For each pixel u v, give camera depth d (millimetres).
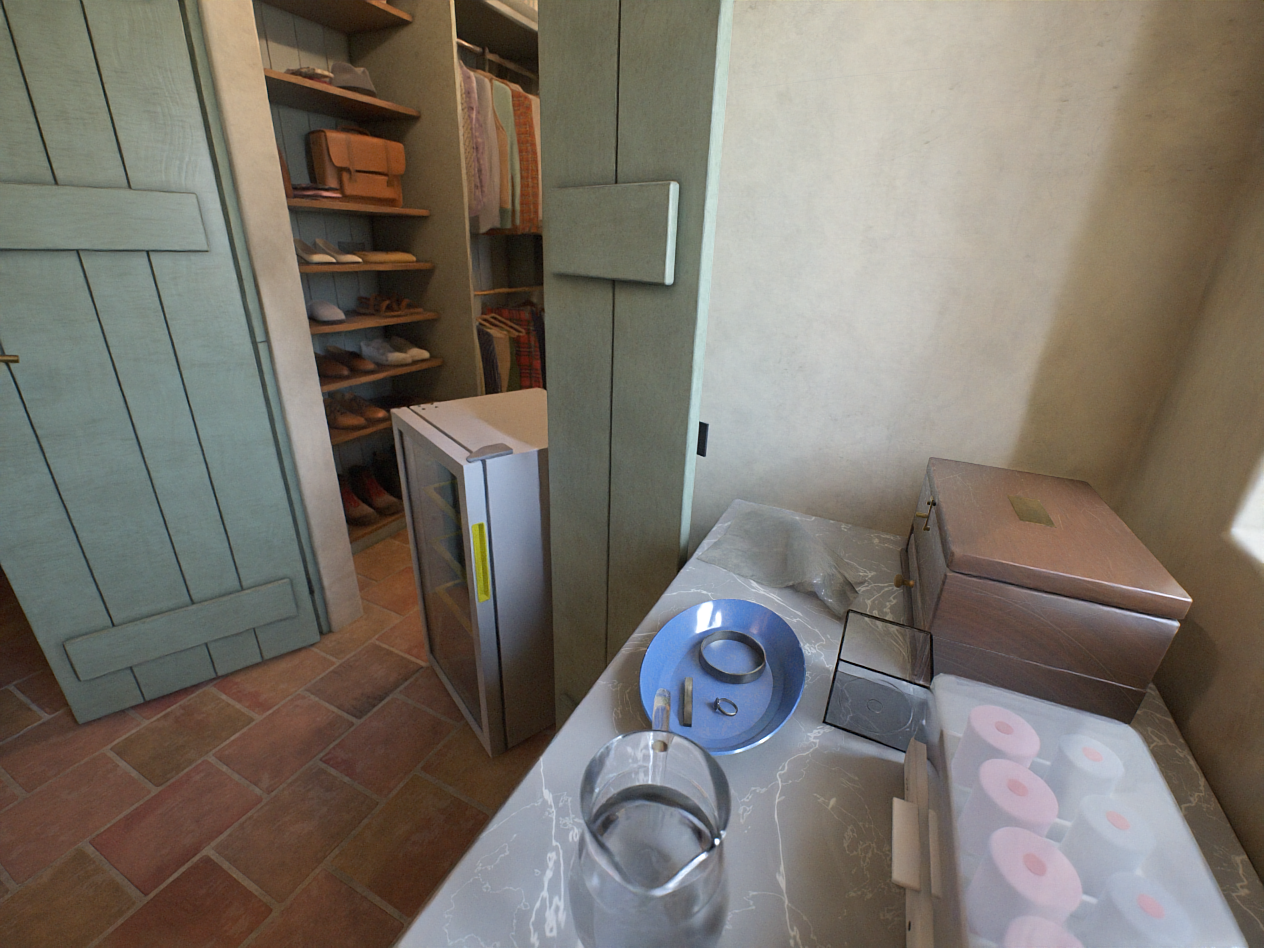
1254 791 421
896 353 828
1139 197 652
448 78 2077
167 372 1338
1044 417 772
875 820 409
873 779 441
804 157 794
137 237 1212
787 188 817
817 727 488
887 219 775
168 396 1354
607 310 867
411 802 1317
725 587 686
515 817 400
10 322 1144
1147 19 600
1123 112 634
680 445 824
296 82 1737
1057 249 703
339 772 1383
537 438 1270
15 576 1278
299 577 1698
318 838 1225
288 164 2110
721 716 490
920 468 868
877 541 811
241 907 1089
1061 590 465
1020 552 491
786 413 933
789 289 864
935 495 621
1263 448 498
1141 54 611
